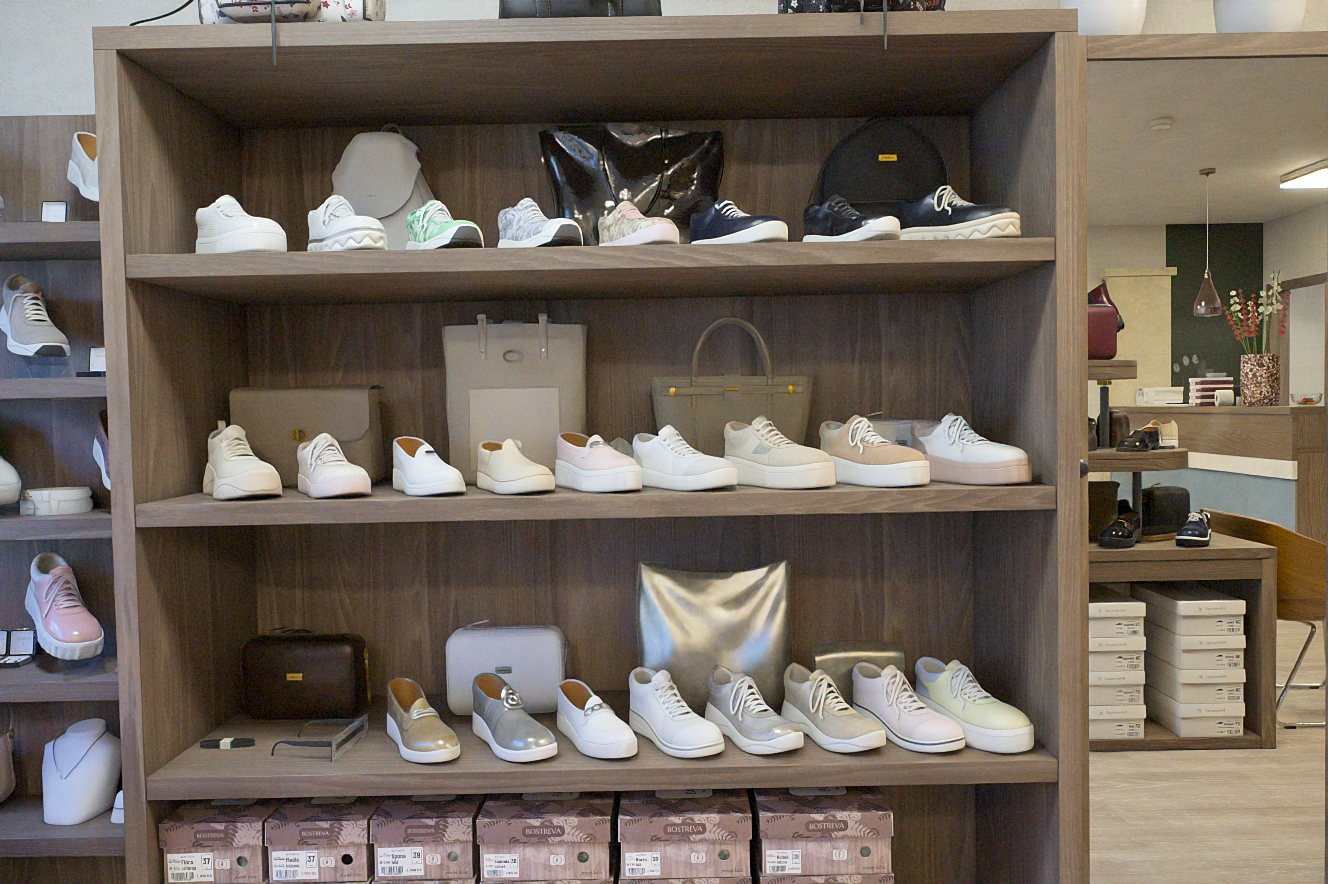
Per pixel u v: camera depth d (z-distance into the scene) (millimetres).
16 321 1988
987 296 2030
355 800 1814
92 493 2155
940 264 1693
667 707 1809
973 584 2163
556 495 1701
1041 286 1734
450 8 2144
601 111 2046
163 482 1774
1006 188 1903
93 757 2038
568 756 1762
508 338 1973
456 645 1993
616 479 1707
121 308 1663
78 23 2142
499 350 1980
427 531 2155
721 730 1860
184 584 1843
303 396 1965
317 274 1668
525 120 2100
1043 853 1777
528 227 1742
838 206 1805
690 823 1715
